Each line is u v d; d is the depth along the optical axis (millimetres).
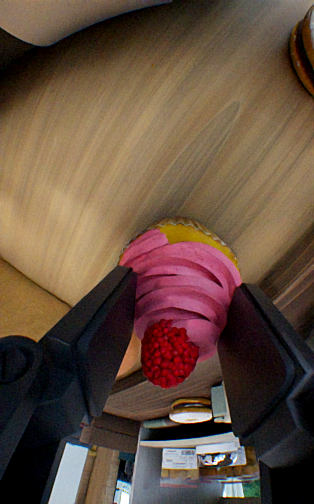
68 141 85
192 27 54
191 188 93
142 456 256
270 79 62
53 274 130
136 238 79
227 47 57
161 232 74
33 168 93
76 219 106
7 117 78
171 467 214
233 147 81
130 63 66
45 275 131
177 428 306
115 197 98
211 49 59
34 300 124
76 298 139
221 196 93
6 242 121
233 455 178
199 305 55
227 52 59
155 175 91
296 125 70
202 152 84
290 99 64
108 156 88
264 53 55
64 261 122
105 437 217
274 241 102
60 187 98
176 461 226
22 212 107
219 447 193
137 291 67
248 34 52
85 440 210
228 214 97
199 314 57
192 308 53
